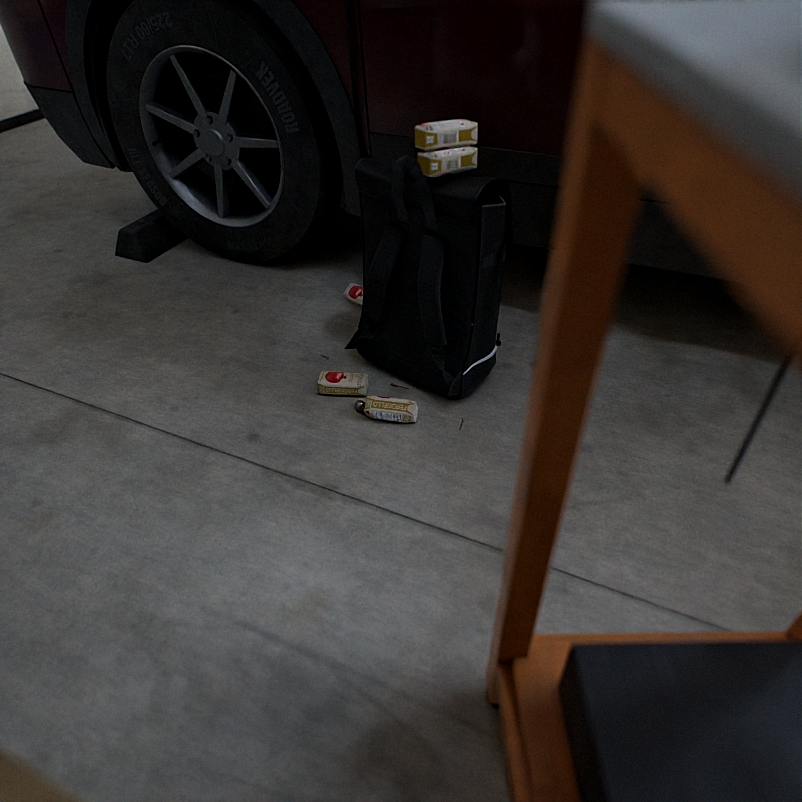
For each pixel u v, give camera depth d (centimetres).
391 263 117.6
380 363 135.9
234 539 103.0
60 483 113.8
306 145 145.2
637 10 27.8
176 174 170.6
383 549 100.7
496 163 127.4
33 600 94.9
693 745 54.0
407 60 121.6
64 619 92.2
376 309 125.3
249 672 85.3
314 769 75.6
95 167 247.8
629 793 51.3
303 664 86.0
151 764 76.5
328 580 96.4
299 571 97.8
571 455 48.7
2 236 198.6
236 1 134.5
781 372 51.1
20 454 120.0
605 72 30.1
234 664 86.2
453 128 102.2
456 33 114.5
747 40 22.0
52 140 277.1
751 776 52.0
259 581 96.5
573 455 48.7
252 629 90.3
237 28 134.8
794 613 90.2
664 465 113.7
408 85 124.8
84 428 125.5
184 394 133.3
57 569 99.2
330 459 117.0
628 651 60.7
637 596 93.0
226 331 152.2
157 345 148.1
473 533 102.8
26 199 222.8
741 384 131.5
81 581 97.3
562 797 59.8
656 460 114.8
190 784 74.7
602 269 37.7
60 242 194.1
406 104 127.6
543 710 66.2
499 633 68.4
